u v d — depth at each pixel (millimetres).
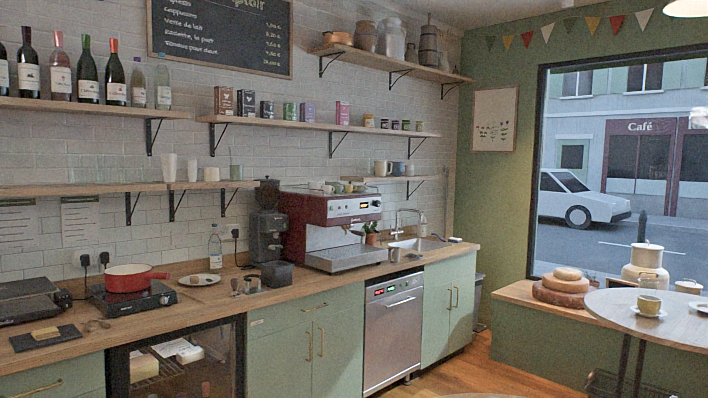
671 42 3061
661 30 3097
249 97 2495
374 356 2757
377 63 3208
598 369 2991
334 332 2497
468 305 3536
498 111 3978
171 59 2302
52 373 1539
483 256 4174
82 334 1625
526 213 3857
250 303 2051
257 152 2739
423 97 3873
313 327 2382
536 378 3258
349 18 3180
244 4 2580
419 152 3901
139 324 1760
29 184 1934
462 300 3463
